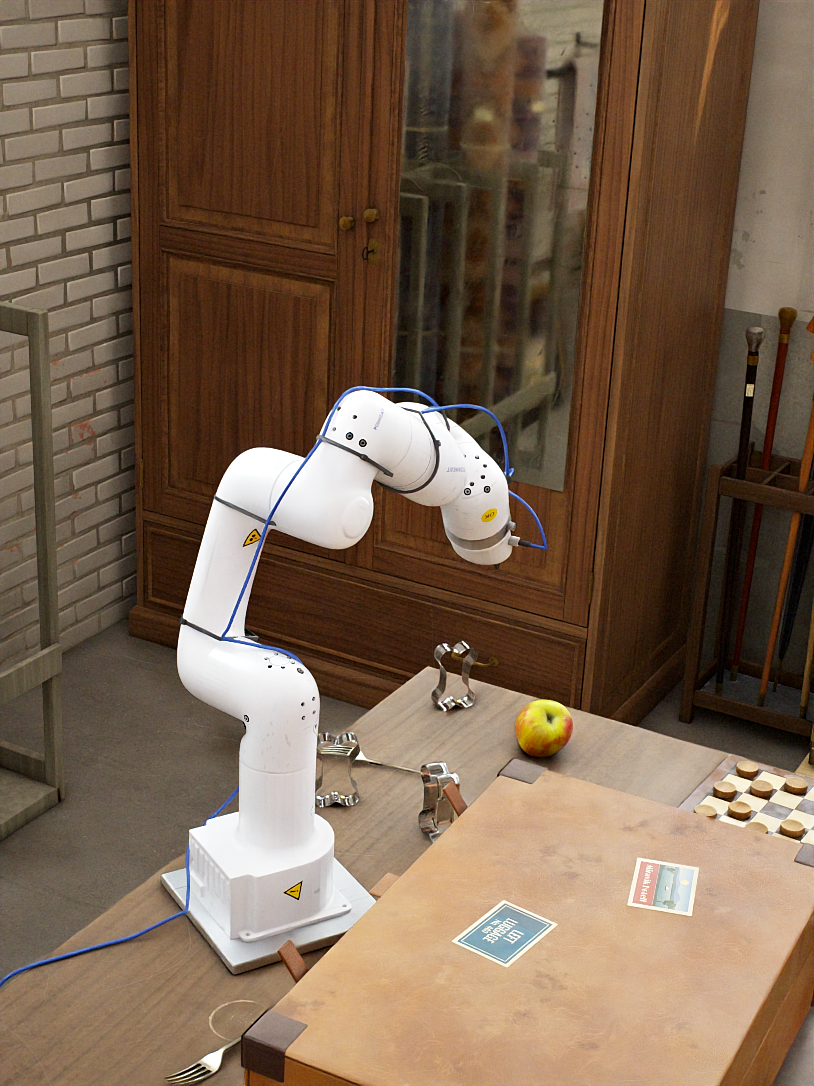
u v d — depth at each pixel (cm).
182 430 394.9
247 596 183.2
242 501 176.7
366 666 389.2
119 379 406.5
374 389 176.9
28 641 397.9
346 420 171.9
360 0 338.6
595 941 155.6
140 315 390.8
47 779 345.9
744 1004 148.0
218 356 383.2
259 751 174.9
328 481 170.8
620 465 346.2
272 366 376.7
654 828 174.0
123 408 410.4
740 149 367.7
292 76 351.7
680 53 324.9
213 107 363.5
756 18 358.0
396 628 381.7
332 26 344.1
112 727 377.9
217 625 179.8
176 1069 160.9
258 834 178.7
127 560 425.3
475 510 189.9
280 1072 140.2
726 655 405.2
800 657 401.3
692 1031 144.3
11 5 347.7
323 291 364.6
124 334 404.5
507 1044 141.7
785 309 371.3
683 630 409.3
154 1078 159.6
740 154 368.4
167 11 362.7
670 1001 147.9
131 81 371.8
